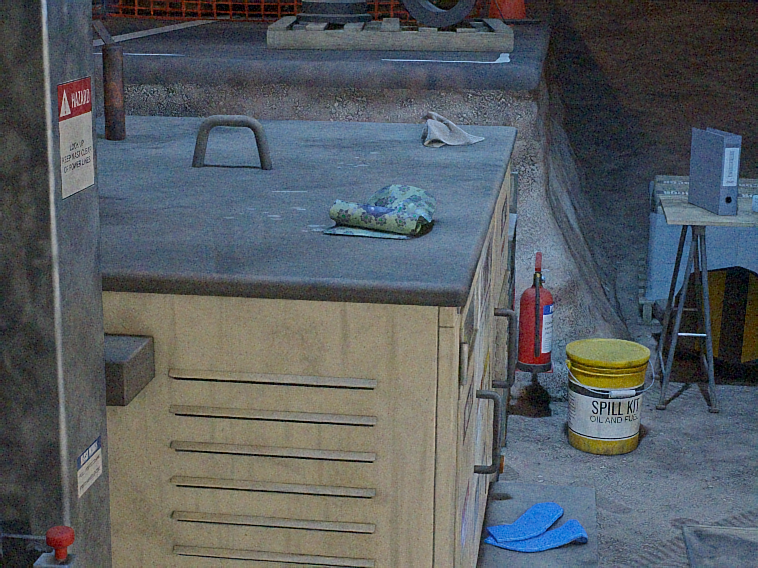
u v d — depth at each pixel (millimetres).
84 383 1649
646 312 6945
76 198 1594
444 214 2216
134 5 10110
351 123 3332
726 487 4878
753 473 5011
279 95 6129
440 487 1838
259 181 2503
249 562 1902
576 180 8758
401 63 6034
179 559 1915
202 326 1830
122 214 2184
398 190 2148
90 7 1612
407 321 1790
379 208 2044
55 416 1586
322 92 6094
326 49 6747
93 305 1668
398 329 1794
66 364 1585
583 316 5982
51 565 1548
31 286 1553
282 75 6083
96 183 1660
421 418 1819
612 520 4584
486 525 2753
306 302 1803
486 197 2370
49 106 1504
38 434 1594
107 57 2952
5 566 1632
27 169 1521
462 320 1867
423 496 1844
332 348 1813
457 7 6755
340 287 1777
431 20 6814
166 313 1833
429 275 1804
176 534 1907
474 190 2437
